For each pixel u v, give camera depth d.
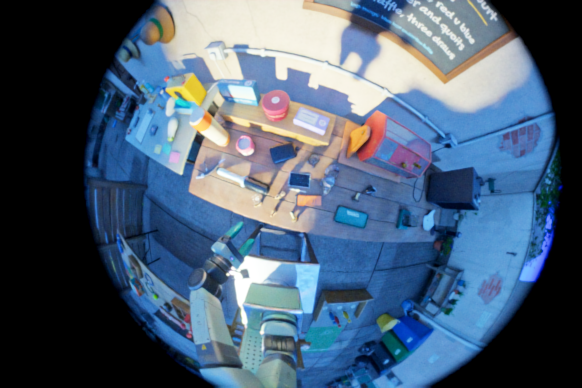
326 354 0.988
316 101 0.787
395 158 0.518
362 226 0.715
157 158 0.446
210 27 0.218
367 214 0.719
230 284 1.019
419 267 1.668
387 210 0.772
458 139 0.605
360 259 1.442
